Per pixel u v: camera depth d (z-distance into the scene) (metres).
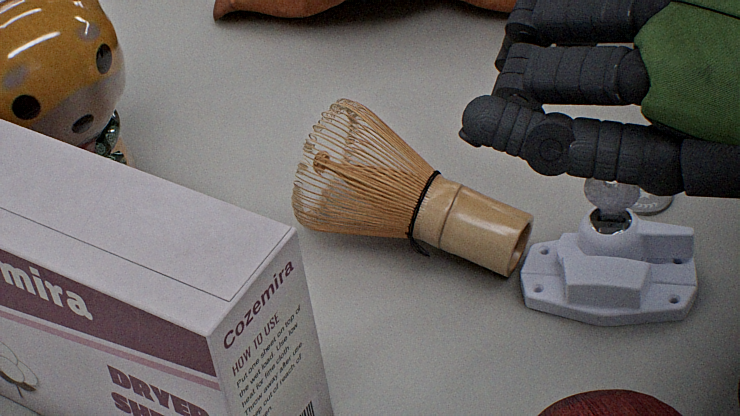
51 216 0.588
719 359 0.625
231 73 0.812
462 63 0.783
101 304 0.564
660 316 0.641
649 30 0.453
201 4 0.860
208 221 0.570
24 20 0.653
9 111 0.654
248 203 0.740
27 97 0.652
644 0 0.459
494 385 0.636
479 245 0.662
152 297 0.549
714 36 0.445
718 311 0.642
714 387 0.615
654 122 0.460
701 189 0.462
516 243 0.680
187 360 0.552
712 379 0.618
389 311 0.675
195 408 0.574
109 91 0.679
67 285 0.570
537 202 0.705
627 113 0.735
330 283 0.693
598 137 0.470
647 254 0.654
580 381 0.630
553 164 0.475
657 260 0.659
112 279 0.559
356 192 0.731
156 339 0.556
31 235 0.583
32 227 0.586
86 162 0.606
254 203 0.739
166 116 0.797
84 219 0.583
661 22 0.452
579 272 0.643
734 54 0.442
